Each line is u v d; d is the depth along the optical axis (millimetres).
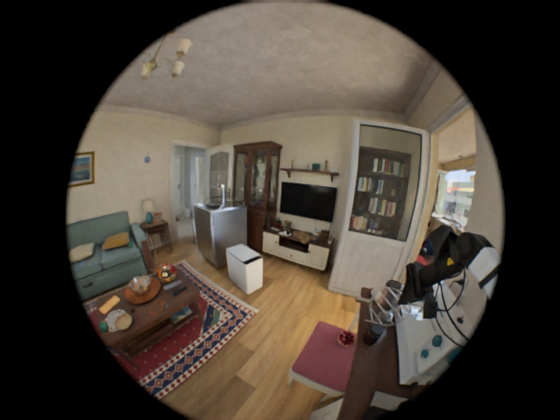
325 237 2044
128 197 1625
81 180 799
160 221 2110
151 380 396
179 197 4357
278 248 2386
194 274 1791
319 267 2115
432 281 227
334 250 2433
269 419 399
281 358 895
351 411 179
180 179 4224
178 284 996
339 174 2148
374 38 459
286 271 2192
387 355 351
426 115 856
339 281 1709
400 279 1371
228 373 698
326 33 544
